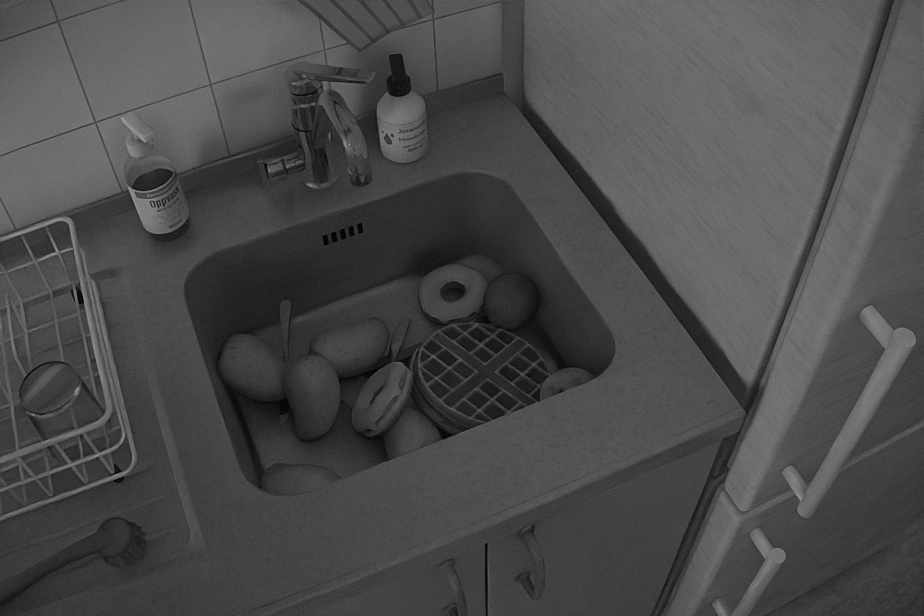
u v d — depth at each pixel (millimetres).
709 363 1009
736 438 1090
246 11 1061
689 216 998
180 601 854
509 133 1260
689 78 899
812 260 829
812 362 868
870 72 670
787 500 1157
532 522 929
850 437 899
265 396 1154
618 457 940
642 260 1149
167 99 1103
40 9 944
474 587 1045
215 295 1182
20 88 1002
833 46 681
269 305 1243
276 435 1162
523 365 1166
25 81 998
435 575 972
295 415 1127
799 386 901
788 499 1156
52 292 1088
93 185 1146
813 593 1736
